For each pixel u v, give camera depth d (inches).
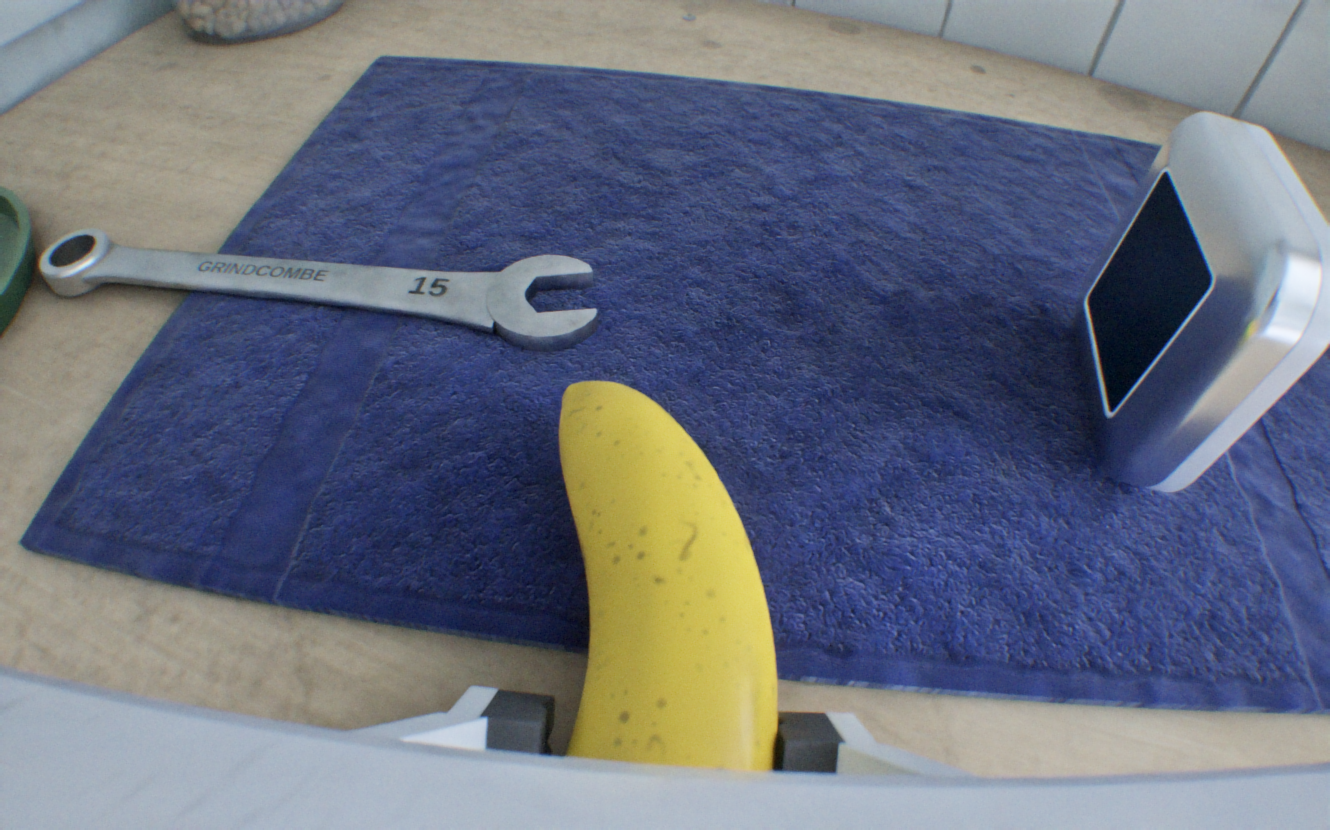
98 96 11.60
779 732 4.22
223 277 7.90
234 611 5.79
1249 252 4.82
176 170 9.98
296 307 7.91
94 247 8.09
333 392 7.15
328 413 6.98
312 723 5.27
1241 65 12.20
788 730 4.21
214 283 7.86
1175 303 5.69
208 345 7.50
